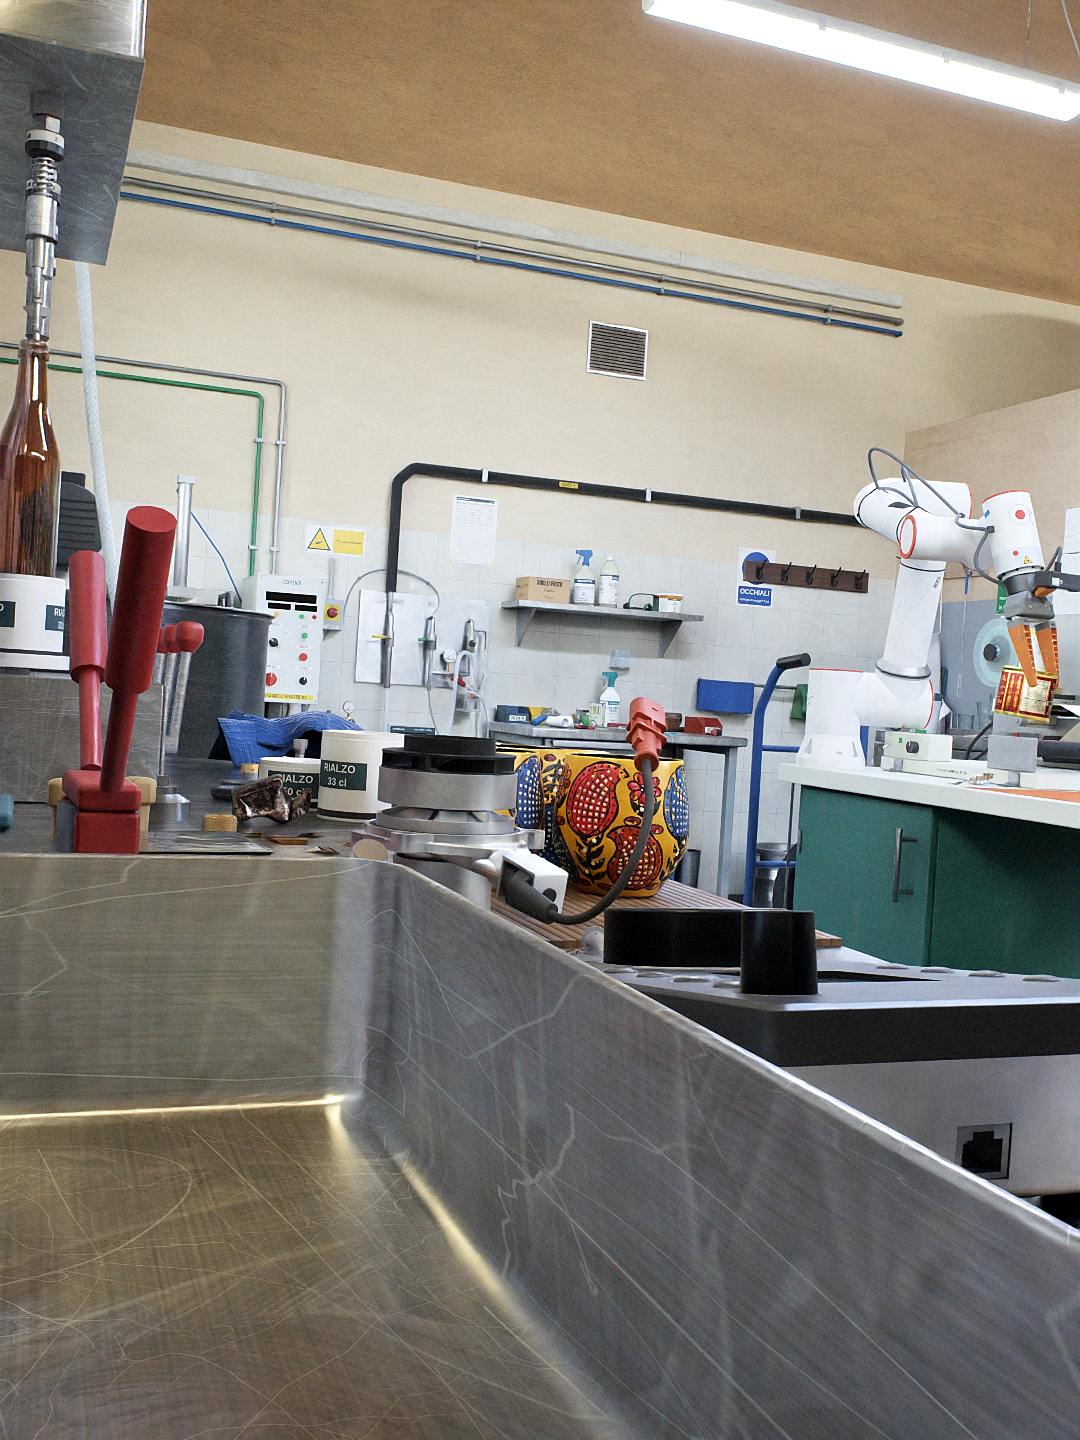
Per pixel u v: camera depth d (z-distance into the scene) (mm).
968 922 2594
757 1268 183
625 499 6362
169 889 361
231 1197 308
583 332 6256
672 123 6371
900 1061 308
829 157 6672
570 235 6170
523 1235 266
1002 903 2621
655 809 807
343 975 377
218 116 5651
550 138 6163
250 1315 252
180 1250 278
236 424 5725
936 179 6893
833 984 370
